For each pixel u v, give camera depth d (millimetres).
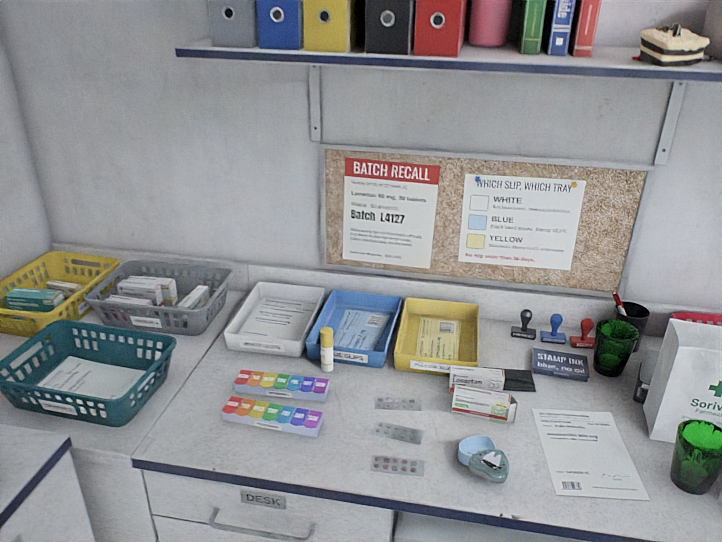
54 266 1549
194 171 1425
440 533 1039
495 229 1340
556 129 1230
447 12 939
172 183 1450
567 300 1381
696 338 1070
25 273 1507
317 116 1301
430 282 1430
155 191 1469
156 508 1107
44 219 1556
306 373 1238
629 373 1257
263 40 1010
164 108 1366
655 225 1283
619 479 996
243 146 1373
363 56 982
